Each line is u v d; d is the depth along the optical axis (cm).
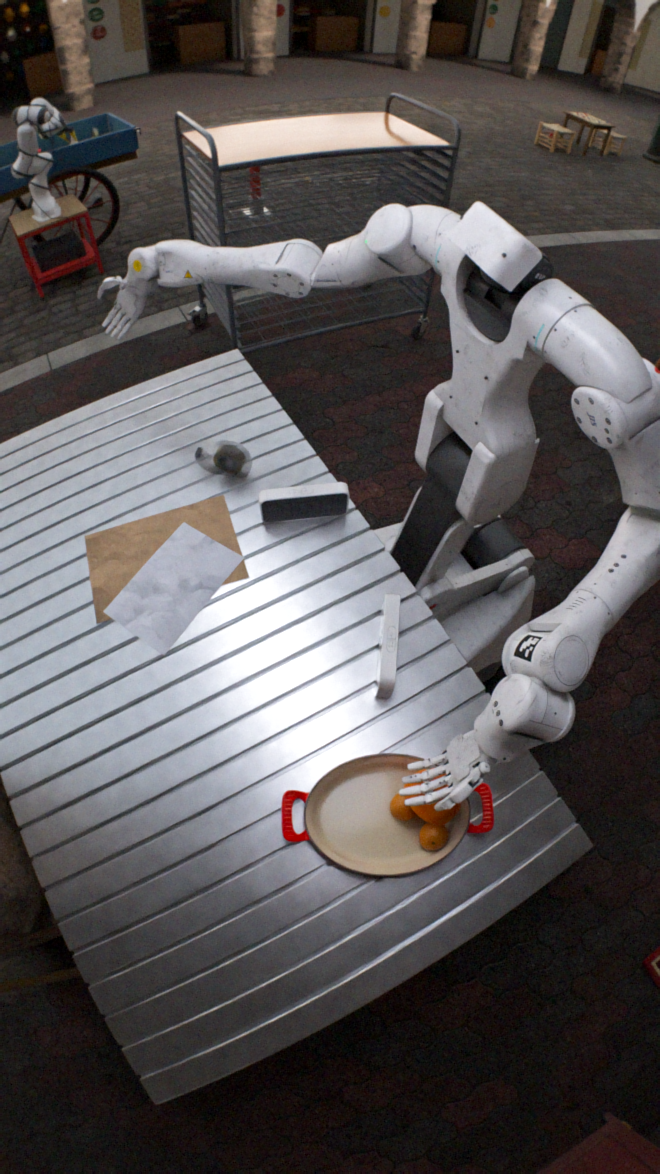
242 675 98.1
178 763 89.7
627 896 152.8
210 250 95.5
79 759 88.1
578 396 63.4
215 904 79.3
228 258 94.1
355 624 105.5
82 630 99.5
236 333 223.6
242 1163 107.1
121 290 110.0
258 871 82.5
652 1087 120.9
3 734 88.8
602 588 71.0
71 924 74.8
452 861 85.3
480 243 58.9
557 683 64.3
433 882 84.6
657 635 199.0
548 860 86.0
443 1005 135.7
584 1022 133.2
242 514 114.5
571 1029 132.2
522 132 524.8
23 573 104.2
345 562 110.7
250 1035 69.6
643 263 357.2
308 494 107.4
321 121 184.2
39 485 115.1
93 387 241.5
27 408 233.4
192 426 126.8
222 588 106.0
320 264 87.9
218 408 129.1
